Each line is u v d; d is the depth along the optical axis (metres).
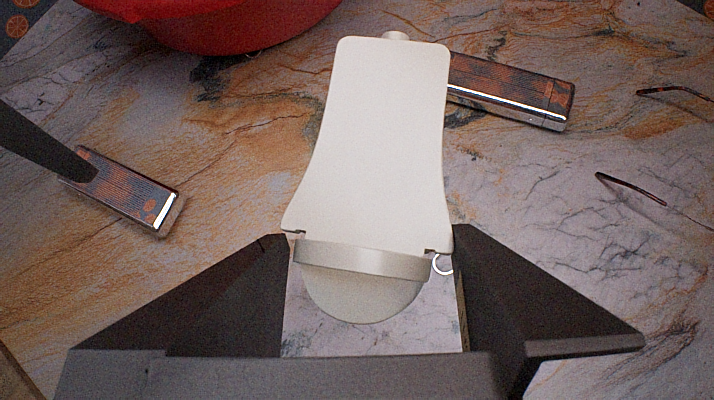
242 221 0.501
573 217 0.453
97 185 0.514
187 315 0.095
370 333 0.445
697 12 0.511
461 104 0.511
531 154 0.481
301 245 0.149
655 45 0.503
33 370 0.478
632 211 0.446
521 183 0.472
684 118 0.469
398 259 0.140
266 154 0.524
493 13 0.546
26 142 0.117
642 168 0.459
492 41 0.533
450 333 0.434
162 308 0.100
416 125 0.163
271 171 0.516
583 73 0.504
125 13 0.443
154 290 0.489
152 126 0.560
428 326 0.439
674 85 0.484
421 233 0.157
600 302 0.423
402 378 0.067
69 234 0.527
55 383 0.469
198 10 0.434
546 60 0.515
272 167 0.518
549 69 0.511
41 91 0.610
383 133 0.164
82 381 0.076
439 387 0.065
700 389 0.382
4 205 0.556
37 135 0.119
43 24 0.656
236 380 0.069
